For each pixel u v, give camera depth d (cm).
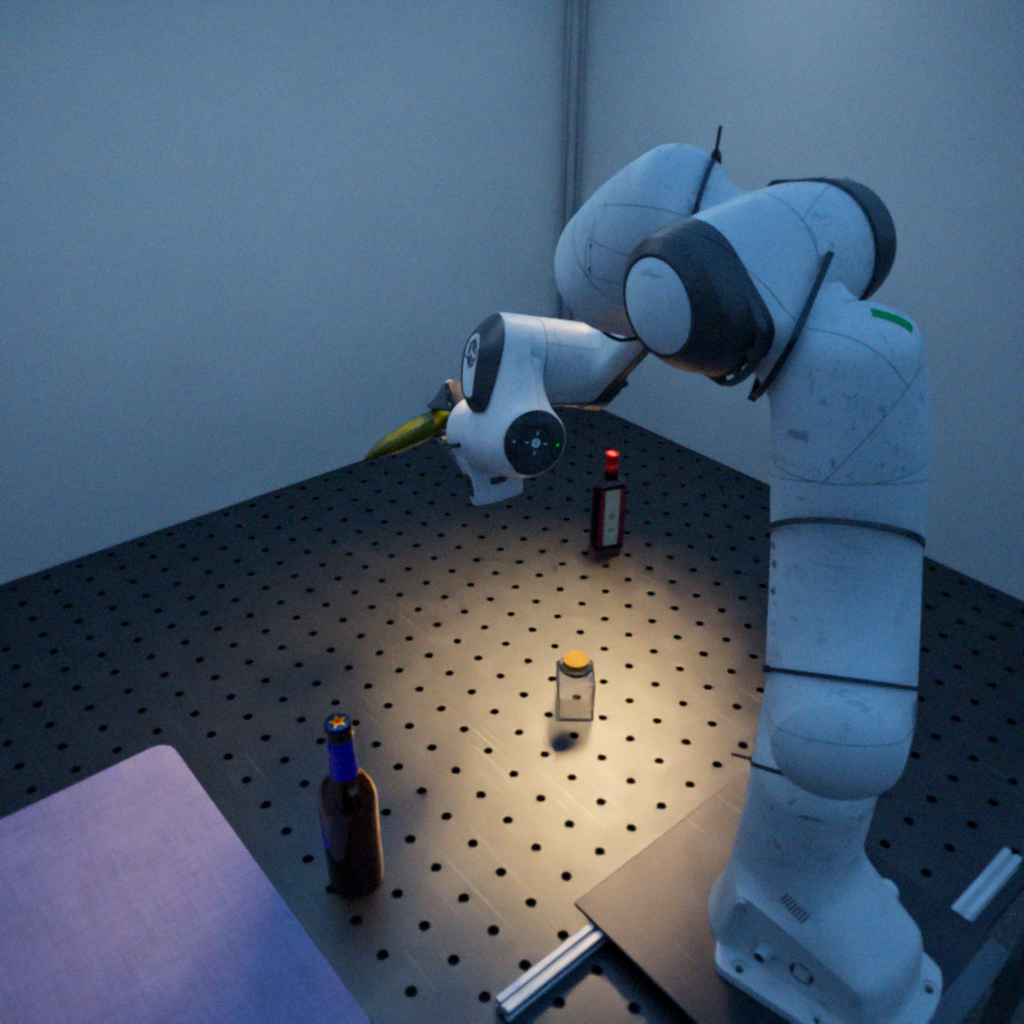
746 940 87.9
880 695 65.9
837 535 65.0
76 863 101.6
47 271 133.2
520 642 135.5
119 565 151.8
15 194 126.7
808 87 144.4
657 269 62.0
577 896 98.8
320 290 163.0
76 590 145.8
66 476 146.9
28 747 116.8
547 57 174.5
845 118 141.5
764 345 61.4
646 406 195.1
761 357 62.2
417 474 179.3
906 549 65.8
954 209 133.5
